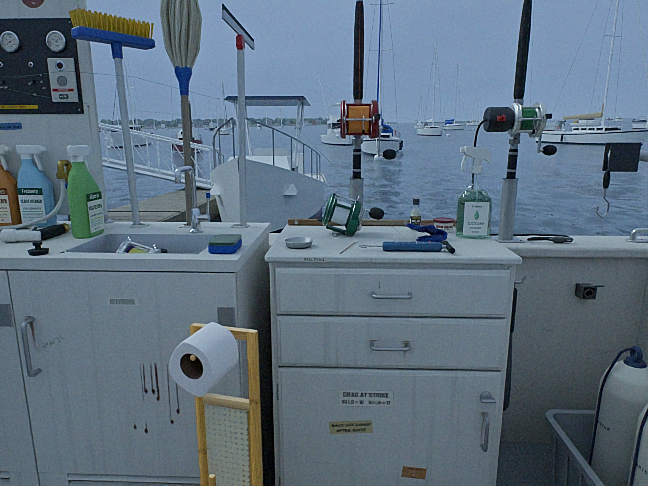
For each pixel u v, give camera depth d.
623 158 1.206
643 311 1.656
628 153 1.203
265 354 1.567
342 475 1.329
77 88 1.498
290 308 1.227
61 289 1.151
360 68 1.573
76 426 1.233
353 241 1.365
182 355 0.872
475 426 1.279
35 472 1.269
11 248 1.234
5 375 1.209
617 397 1.327
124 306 1.154
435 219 1.501
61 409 1.224
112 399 1.211
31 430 1.246
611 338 1.694
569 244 1.645
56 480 1.272
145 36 1.510
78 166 1.333
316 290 1.213
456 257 1.186
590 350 1.707
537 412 1.769
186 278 1.131
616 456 1.352
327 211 1.409
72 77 1.480
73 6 1.449
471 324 1.216
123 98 1.471
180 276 1.131
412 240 1.379
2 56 1.486
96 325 1.168
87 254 1.169
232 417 1.012
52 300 1.158
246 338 0.957
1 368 1.205
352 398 1.275
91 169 1.557
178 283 1.135
